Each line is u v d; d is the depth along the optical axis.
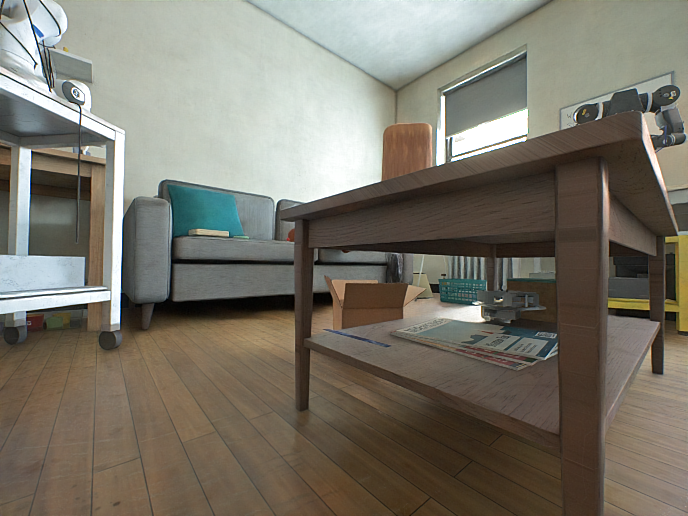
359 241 0.488
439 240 0.956
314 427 0.543
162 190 1.850
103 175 1.299
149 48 2.036
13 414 0.577
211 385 0.724
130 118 1.964
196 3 2.233
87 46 1.826
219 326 1.400
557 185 0.266
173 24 2.132
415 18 2.645
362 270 2.128
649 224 0.623
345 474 0.422
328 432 0.527
